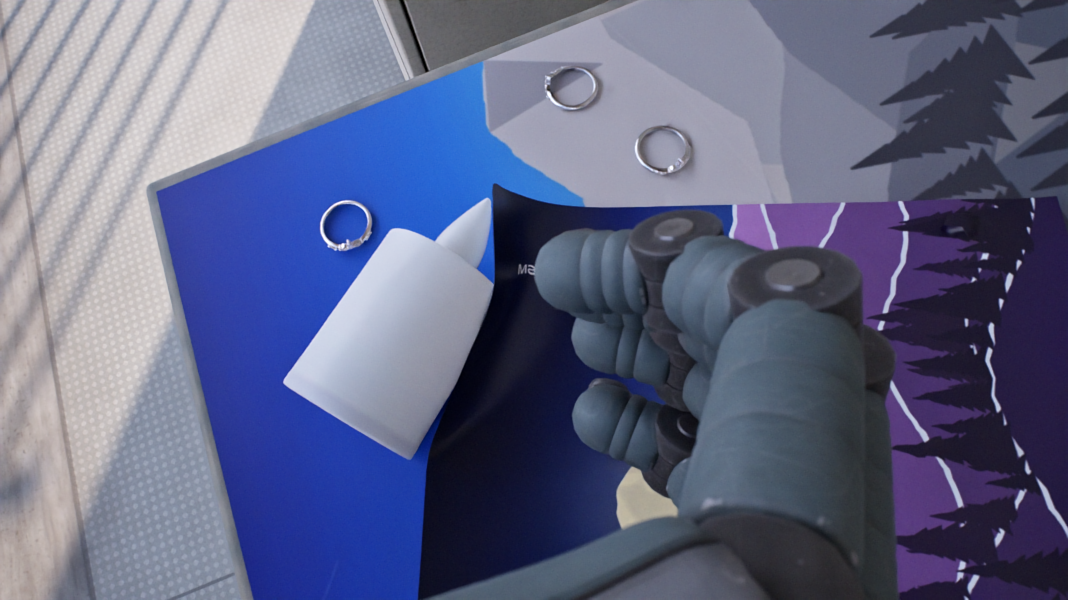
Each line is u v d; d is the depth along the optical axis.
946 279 0.235
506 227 0.230
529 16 0.624
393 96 0.284
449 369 0.213
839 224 0.247
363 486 0.234
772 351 0.066
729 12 0.280
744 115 0.265
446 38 0.609
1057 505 0.211
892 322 0.234
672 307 0.089
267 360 0.251
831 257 0.077
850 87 0.264
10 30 1.601
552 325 0.245
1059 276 0.231
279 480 0.237
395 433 0.202
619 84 0.274
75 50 1.561
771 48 0.273
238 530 0.233
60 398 1.294
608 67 0.277
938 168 0.251
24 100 1.530
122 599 1.167
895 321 0.234
